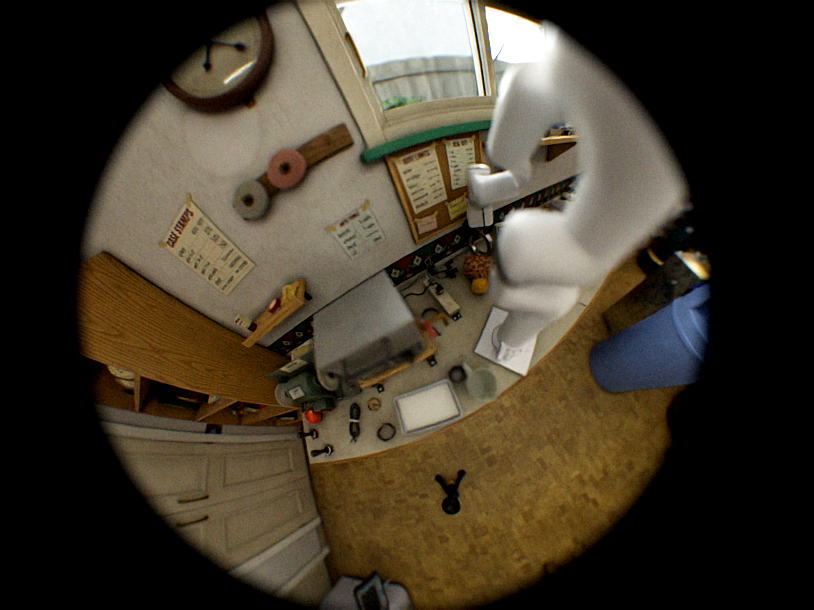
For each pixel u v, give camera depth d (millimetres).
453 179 415
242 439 646
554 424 569
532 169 451
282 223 342
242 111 112
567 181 563
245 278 384
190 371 235
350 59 108
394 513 567
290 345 700
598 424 384
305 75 112
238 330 493
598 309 758
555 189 590
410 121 252
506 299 210
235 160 175
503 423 758
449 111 249
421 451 854
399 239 540
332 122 213
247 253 341
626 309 465
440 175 395
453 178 412
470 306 534
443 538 361
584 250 81
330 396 480
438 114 254
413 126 264
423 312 585
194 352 274
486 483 541
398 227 504
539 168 452
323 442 412
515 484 456
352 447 379
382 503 639
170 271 213
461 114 251
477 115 254
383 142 281
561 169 478
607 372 451
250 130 149
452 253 689
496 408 845
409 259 623
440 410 374
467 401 363
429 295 634
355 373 253
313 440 424
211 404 397
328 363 277
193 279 276
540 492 345
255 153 190
